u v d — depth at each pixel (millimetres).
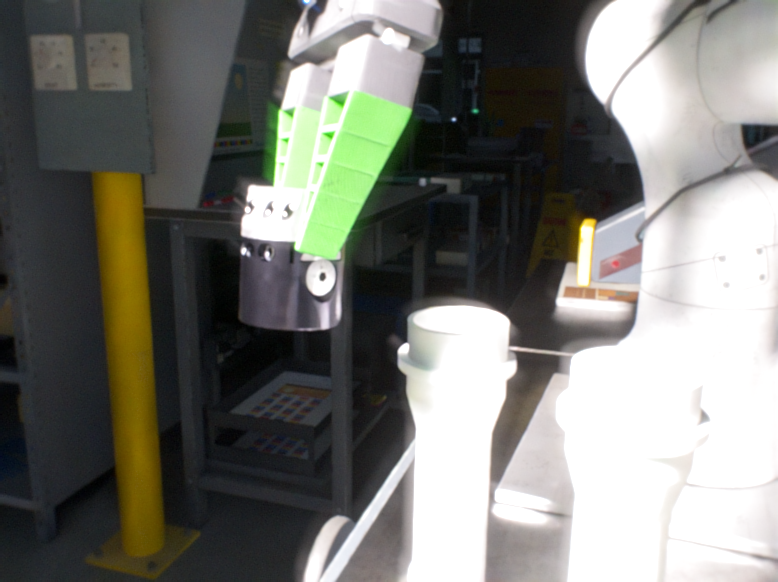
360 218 1752
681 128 571
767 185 560
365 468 2533
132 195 1797
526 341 969
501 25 8894
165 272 2513
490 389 422
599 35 616
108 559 1994
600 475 339
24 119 1877
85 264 2136
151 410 1944
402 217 2215
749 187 554
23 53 1856
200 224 1935
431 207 5379
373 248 2046
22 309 1921
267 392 2359
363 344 2811
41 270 1976
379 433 2804
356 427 2382
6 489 2136
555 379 806
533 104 8535
